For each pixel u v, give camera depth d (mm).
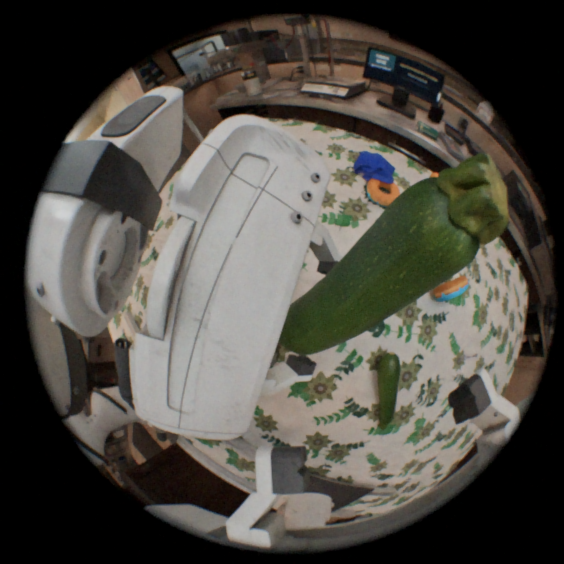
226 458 294
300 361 114
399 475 193
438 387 257
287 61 369
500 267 259
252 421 316
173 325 59
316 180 83
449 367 262
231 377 73
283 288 83
